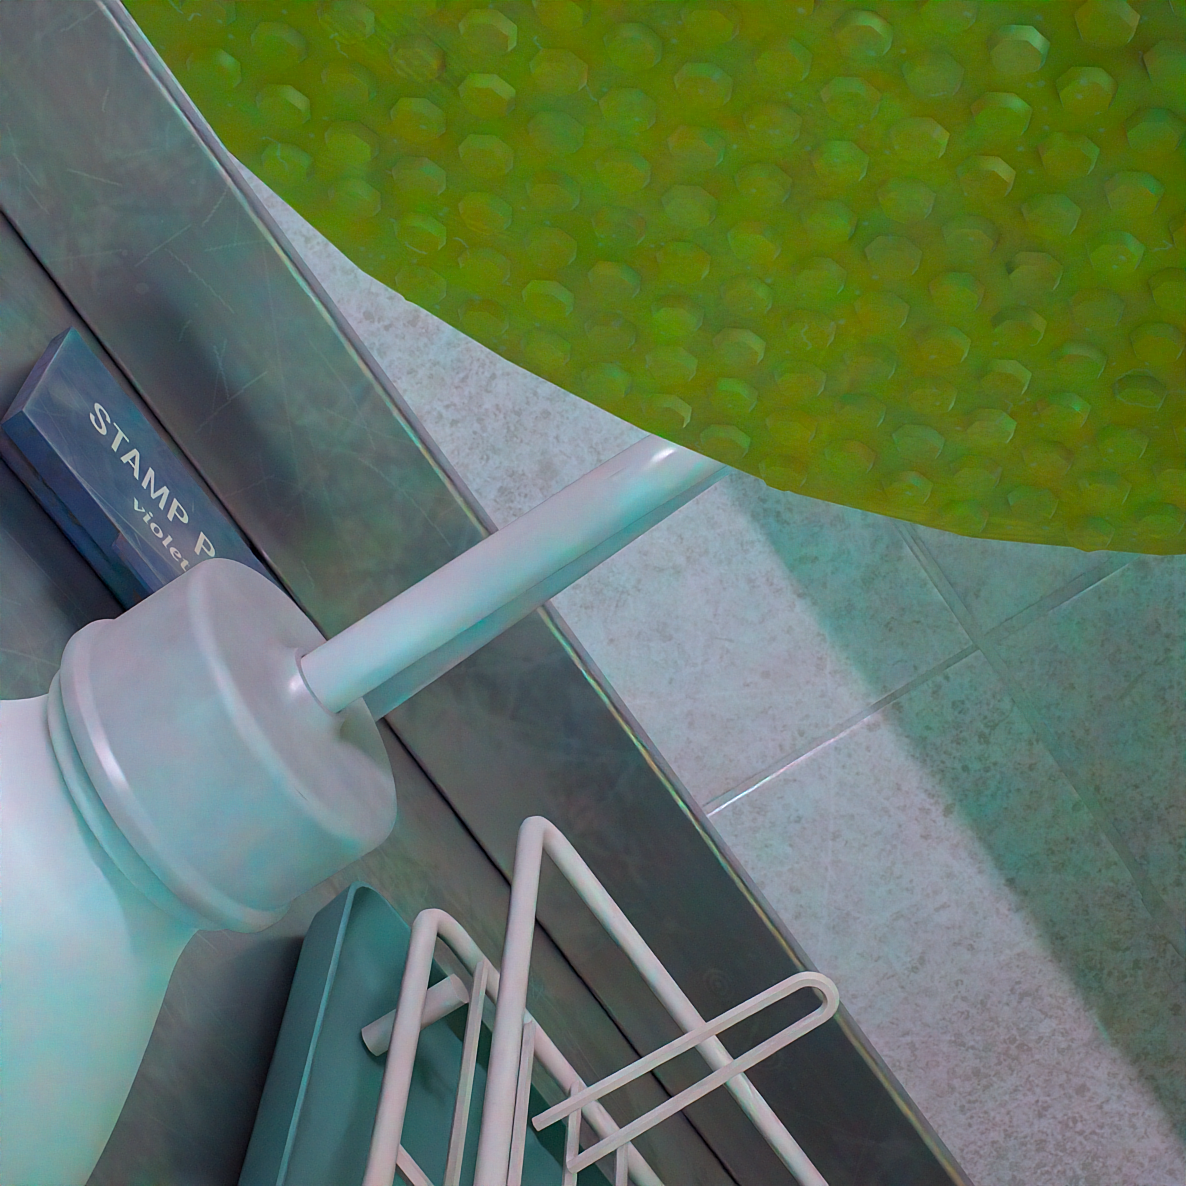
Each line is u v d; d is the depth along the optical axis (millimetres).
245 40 139
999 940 806
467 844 778
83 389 670
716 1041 648
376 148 144
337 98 140
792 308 148
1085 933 804
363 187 147
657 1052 599
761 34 131
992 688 778
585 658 766
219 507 750
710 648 777
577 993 791
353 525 751
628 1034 805
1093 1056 819
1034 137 133
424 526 751
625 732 770
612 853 784
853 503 162
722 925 790
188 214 722
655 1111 604
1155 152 131
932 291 143
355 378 737
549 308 151
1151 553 160
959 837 795
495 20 133
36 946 237
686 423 159
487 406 755
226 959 594
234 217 722
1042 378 149
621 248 146
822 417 156
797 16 128
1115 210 135
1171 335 142
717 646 777
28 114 714
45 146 717
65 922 238
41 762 240
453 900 742
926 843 796
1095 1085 822
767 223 142
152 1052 540
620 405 159
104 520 639
